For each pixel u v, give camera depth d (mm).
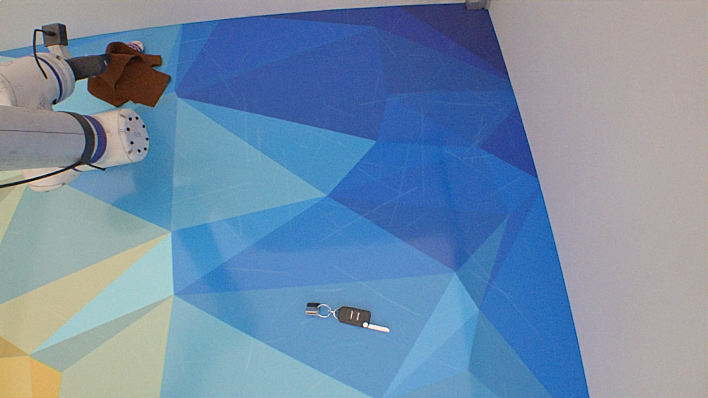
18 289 715
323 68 908
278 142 831
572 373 636
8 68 554
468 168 795
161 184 799
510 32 852
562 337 660
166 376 651
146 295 708
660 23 413
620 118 509
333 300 698
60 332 682
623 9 475
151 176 807
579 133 617
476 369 645
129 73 889
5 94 535
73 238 756
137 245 747
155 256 738
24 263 737
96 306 701
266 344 670
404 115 850
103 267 731
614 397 548
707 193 372
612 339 555
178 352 667
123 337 678
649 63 441
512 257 720
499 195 770
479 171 792
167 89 898
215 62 926
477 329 671
